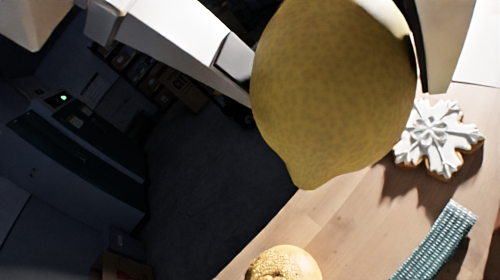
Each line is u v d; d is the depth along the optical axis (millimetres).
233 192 1651
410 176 157
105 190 1920
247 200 1507
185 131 3047
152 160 3287
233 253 1296
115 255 1484
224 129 2330
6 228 1078
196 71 73
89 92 3967
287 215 222
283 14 51
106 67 3972
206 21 67
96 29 55
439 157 139
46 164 1566
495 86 125
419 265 108
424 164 152
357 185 189
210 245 1463
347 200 187
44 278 1071
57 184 1667
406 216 141
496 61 130
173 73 2793
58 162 1620
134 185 2499
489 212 94
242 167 1760
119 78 4177
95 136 2448
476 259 86
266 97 53
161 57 69
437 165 137
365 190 180
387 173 174
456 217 104
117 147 2753
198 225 1678
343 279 146
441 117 152
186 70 74
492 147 111
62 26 3062
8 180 1400
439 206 126
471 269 85
